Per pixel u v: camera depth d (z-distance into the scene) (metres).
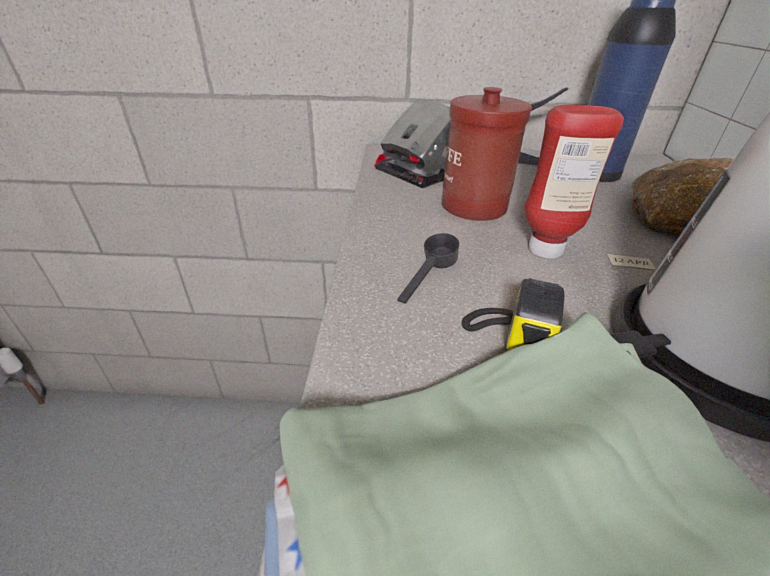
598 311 0.416
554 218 0.459
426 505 0.210
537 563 0.200
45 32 0.769
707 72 0.720
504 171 0.535
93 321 1.233
